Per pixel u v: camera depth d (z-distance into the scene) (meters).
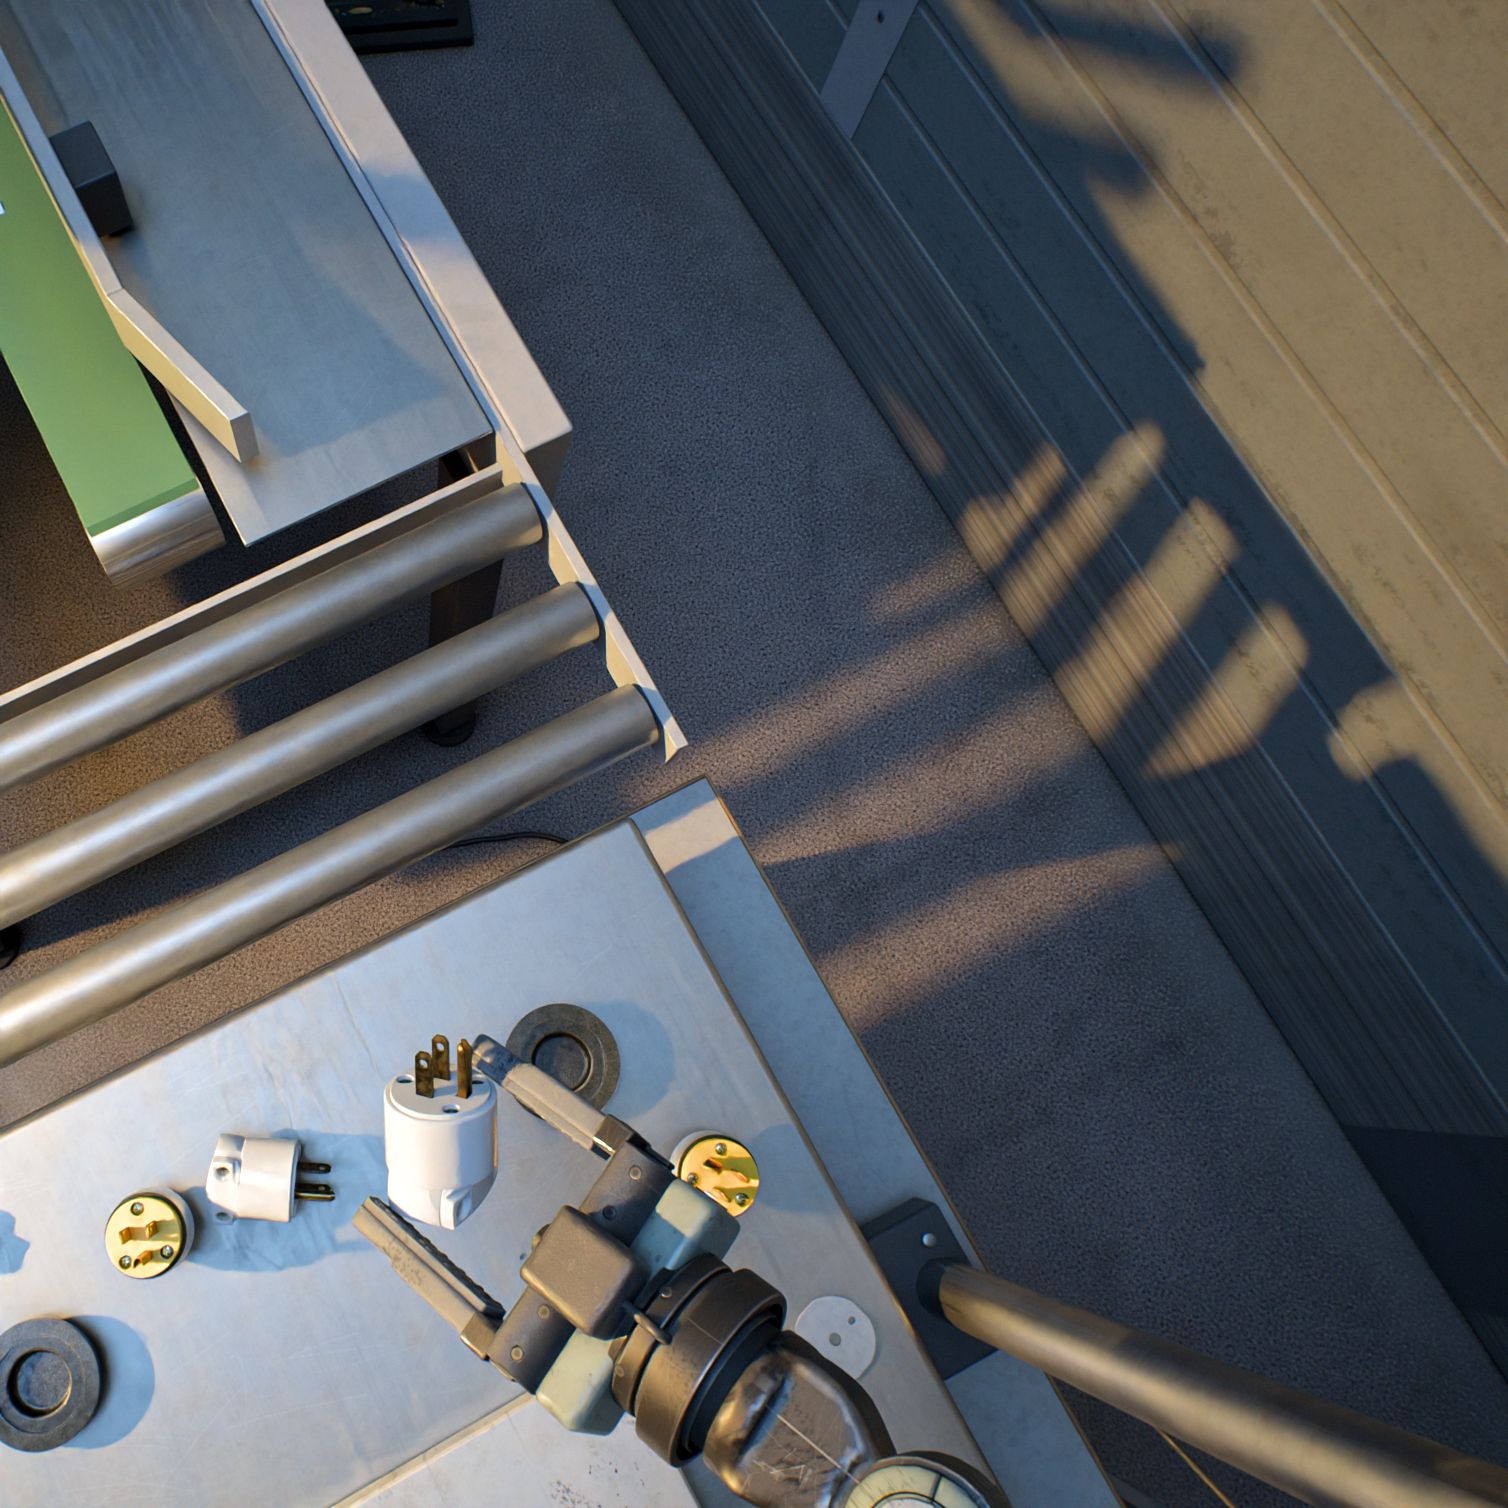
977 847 1.525
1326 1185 1.430
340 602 0.719
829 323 1.672
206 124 0.797
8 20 0.816
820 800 1.541
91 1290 0.632
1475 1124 1.254
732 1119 0.648
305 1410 0.618
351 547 0.773
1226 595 1.248
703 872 0.778
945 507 1.616
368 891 1.521
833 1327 0.622
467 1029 0.660
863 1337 0.621
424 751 1.561
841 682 1.575
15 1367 0.616
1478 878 1.124
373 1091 0.653
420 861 1.529
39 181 0.784
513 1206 0.639
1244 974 1.482
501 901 0.675
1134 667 1.419
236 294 0.768
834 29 1.407
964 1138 1.447
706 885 0.776
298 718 0.707
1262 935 1.422
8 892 0.683
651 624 1.596
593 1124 0.404
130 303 0.693
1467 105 0.855
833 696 1.571
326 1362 0.623
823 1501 0.323
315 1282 0.632
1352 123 0.931
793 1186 0.640
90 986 0.670
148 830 0.691
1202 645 1.309
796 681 1.576
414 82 1.786
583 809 1.541
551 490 0.825
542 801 1.544
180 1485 0.611
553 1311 0.375
